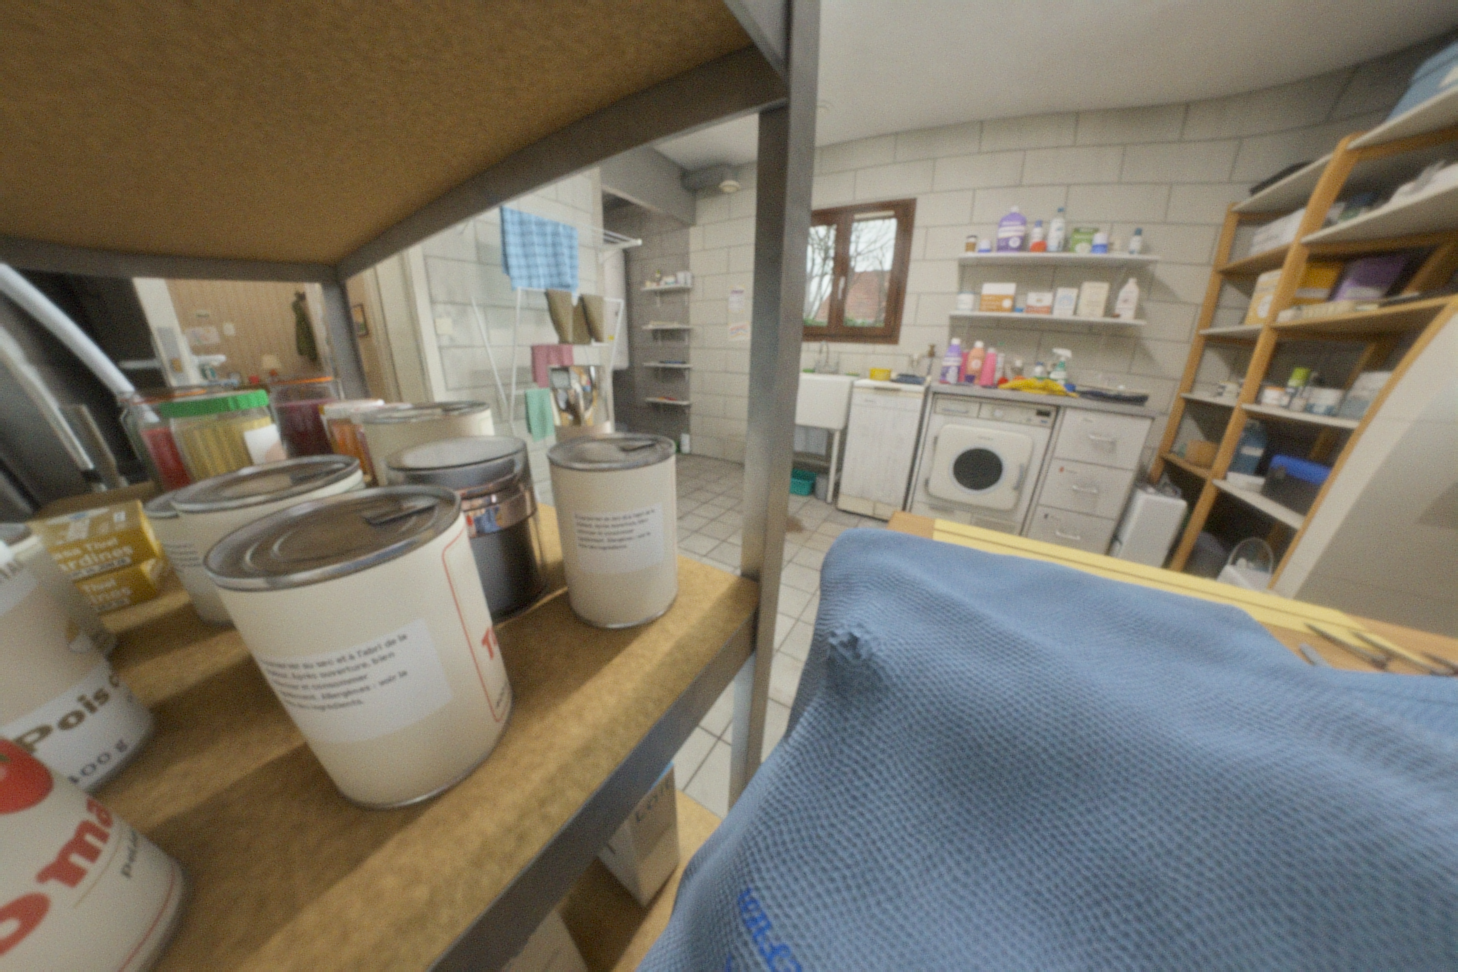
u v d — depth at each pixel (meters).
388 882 0.103
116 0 0.122
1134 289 1.680
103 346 0.857
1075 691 0.083
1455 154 0.977
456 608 0.131
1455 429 0.693
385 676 0.110
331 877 0.102
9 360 0.361
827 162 2.416
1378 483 0.771
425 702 0.122
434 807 0.128
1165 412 1.860
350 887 0.100
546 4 0.141
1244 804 0.058
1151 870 0.057
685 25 0.157
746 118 2.112
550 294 1.604
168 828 0.106
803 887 0.070
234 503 0.134
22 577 0.106
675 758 0.949
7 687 0.098
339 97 0.185
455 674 0.131
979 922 0.061
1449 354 0.688
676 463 3.502
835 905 0.067
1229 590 0.228
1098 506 1.707
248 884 0.096
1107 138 1.628
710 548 2.017
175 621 0.202
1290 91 1.242
